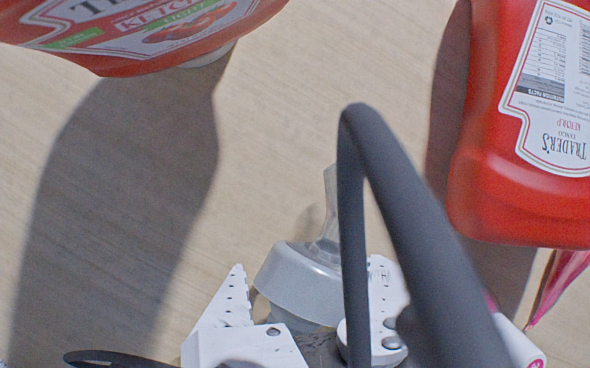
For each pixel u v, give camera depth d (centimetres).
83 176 17.9
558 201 15.3
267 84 18.6
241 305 14.9
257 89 18.5
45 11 5.6
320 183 19.5
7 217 17.5
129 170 18.2
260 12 12.9
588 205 15.5
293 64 18.6
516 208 15.6
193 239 19.0
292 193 19.4
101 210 18.2
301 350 12.1
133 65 12.5
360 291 7.7
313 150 19.3
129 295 19.0
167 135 18.2
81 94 17.4
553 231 15.6
